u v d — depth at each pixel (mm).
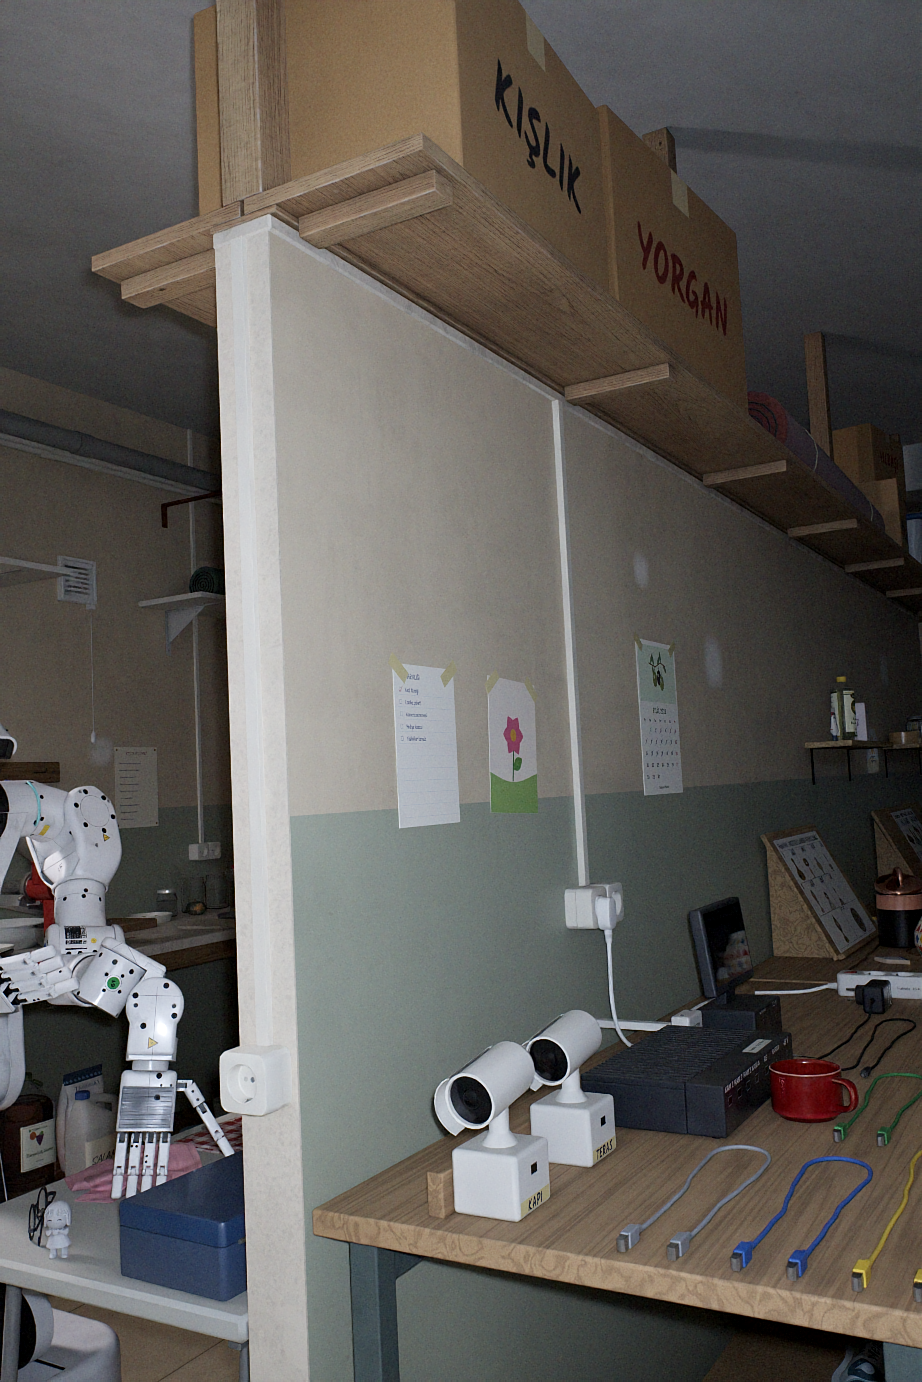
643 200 2056
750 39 2385
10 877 3810
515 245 1468
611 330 1761
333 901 1336
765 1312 1003
